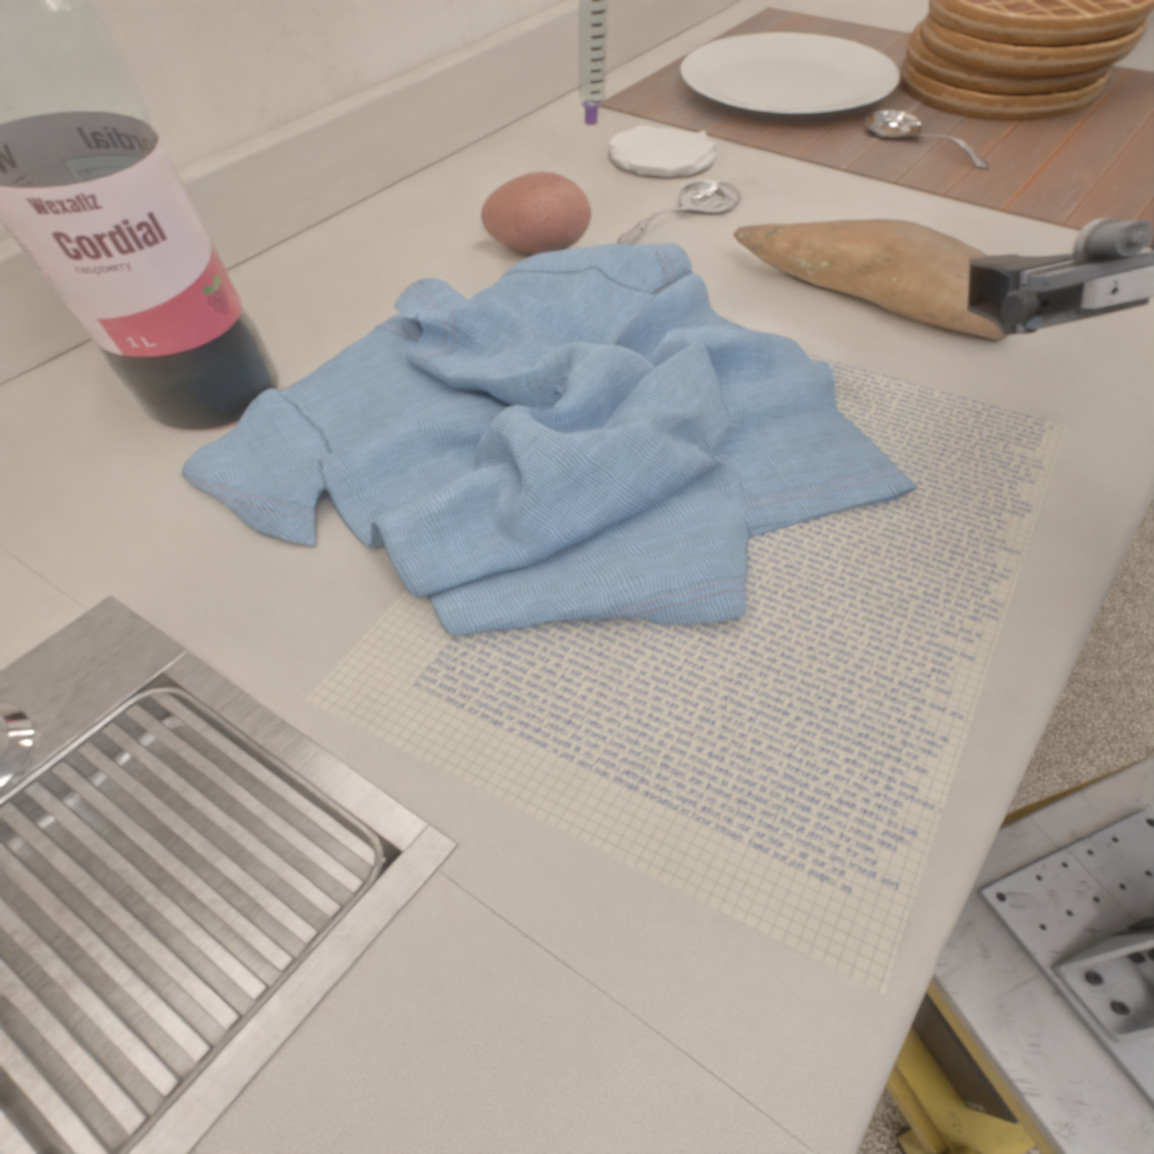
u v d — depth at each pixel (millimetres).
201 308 371
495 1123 234
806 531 380
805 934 266
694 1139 232
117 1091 241
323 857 284
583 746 311
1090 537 377
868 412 435
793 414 423
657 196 593
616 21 710
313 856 284
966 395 444
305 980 257
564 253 493
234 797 299
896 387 448
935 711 319
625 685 328
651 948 264
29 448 422
